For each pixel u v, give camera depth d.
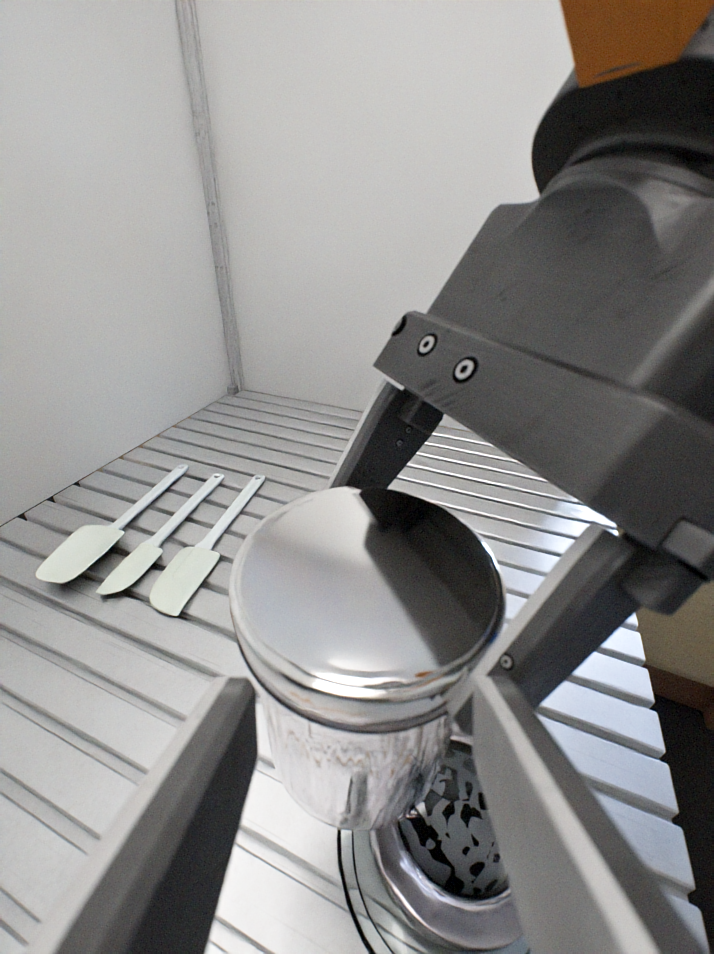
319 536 0.138
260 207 0.714
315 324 0.784
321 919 0.241
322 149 0.634
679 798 0.959
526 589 0.452
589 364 0.089
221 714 0.077
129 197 0.594
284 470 0.648
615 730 0.331
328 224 0.685
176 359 0.745
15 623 0.408
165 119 0.621
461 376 0.113
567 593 0.087
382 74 0.562
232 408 0.842
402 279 0.683
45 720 0.343
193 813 0.057
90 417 0.613
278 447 0.709
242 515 0.553
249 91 0.633
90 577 0.471
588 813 0.053
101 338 0.602
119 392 0.650
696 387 0.081
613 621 0.097
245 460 0.672
